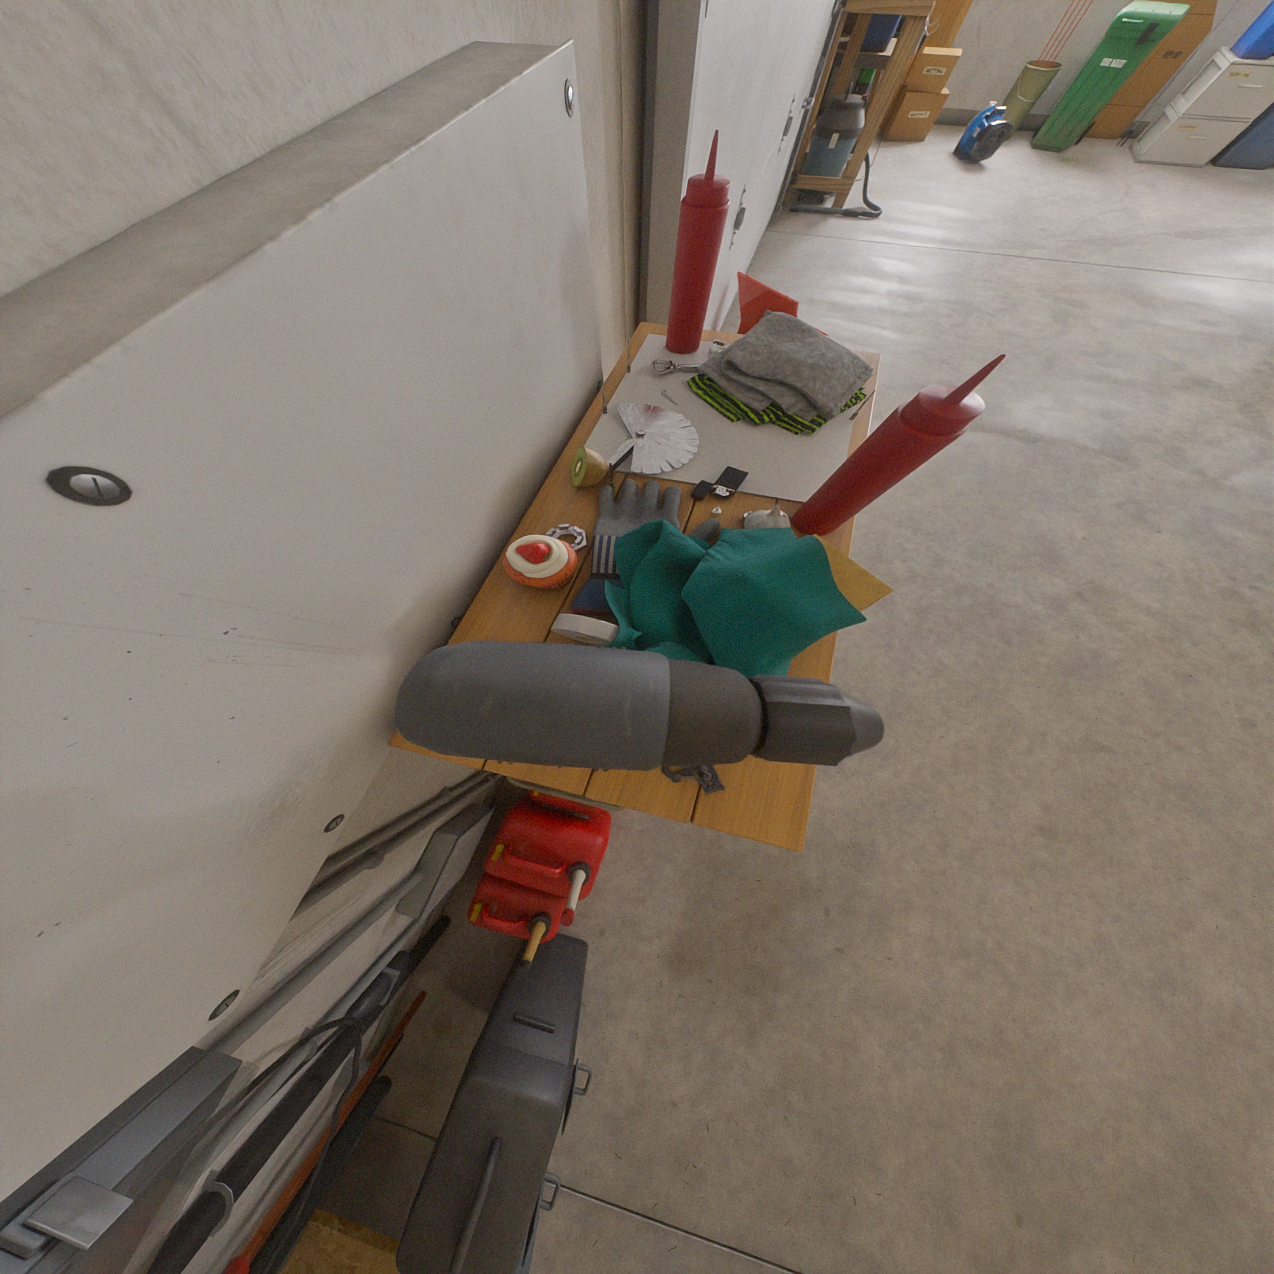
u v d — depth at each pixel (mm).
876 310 2017
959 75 2835
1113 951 918
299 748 241
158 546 142
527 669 115
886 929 939
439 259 212
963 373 1802
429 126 194
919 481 1530
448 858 699
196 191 166
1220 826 1025
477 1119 556
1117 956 914
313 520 196
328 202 154
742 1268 727
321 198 161
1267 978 896
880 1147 790
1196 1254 730
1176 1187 765
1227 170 2688
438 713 108
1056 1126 800
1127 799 1053
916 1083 828
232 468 155
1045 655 1226
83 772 144
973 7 2569
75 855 151
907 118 2816
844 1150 789
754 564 246
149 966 197
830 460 430
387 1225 752
